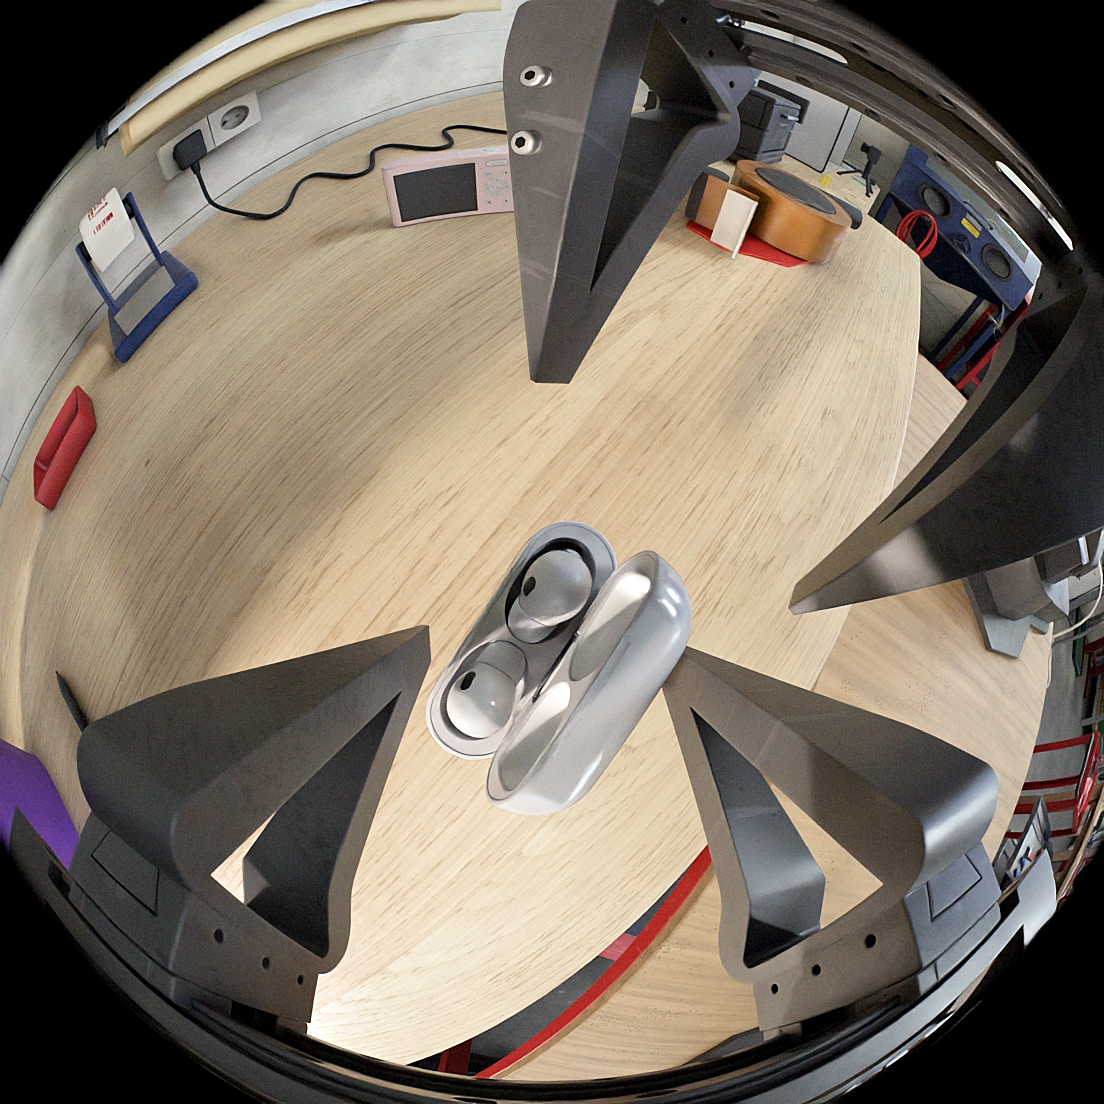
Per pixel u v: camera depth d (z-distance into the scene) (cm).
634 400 19.6
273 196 28.1
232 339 20.6
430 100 37.7
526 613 9.2
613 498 18.0
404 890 12.8
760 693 6.3
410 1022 9.9
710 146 5.2
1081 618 110.5
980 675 24.8
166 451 18.0
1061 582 22.7
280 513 17.2
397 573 16.6
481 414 18.9
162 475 17.5
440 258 22.6
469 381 19.5
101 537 16.1
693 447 19.0
